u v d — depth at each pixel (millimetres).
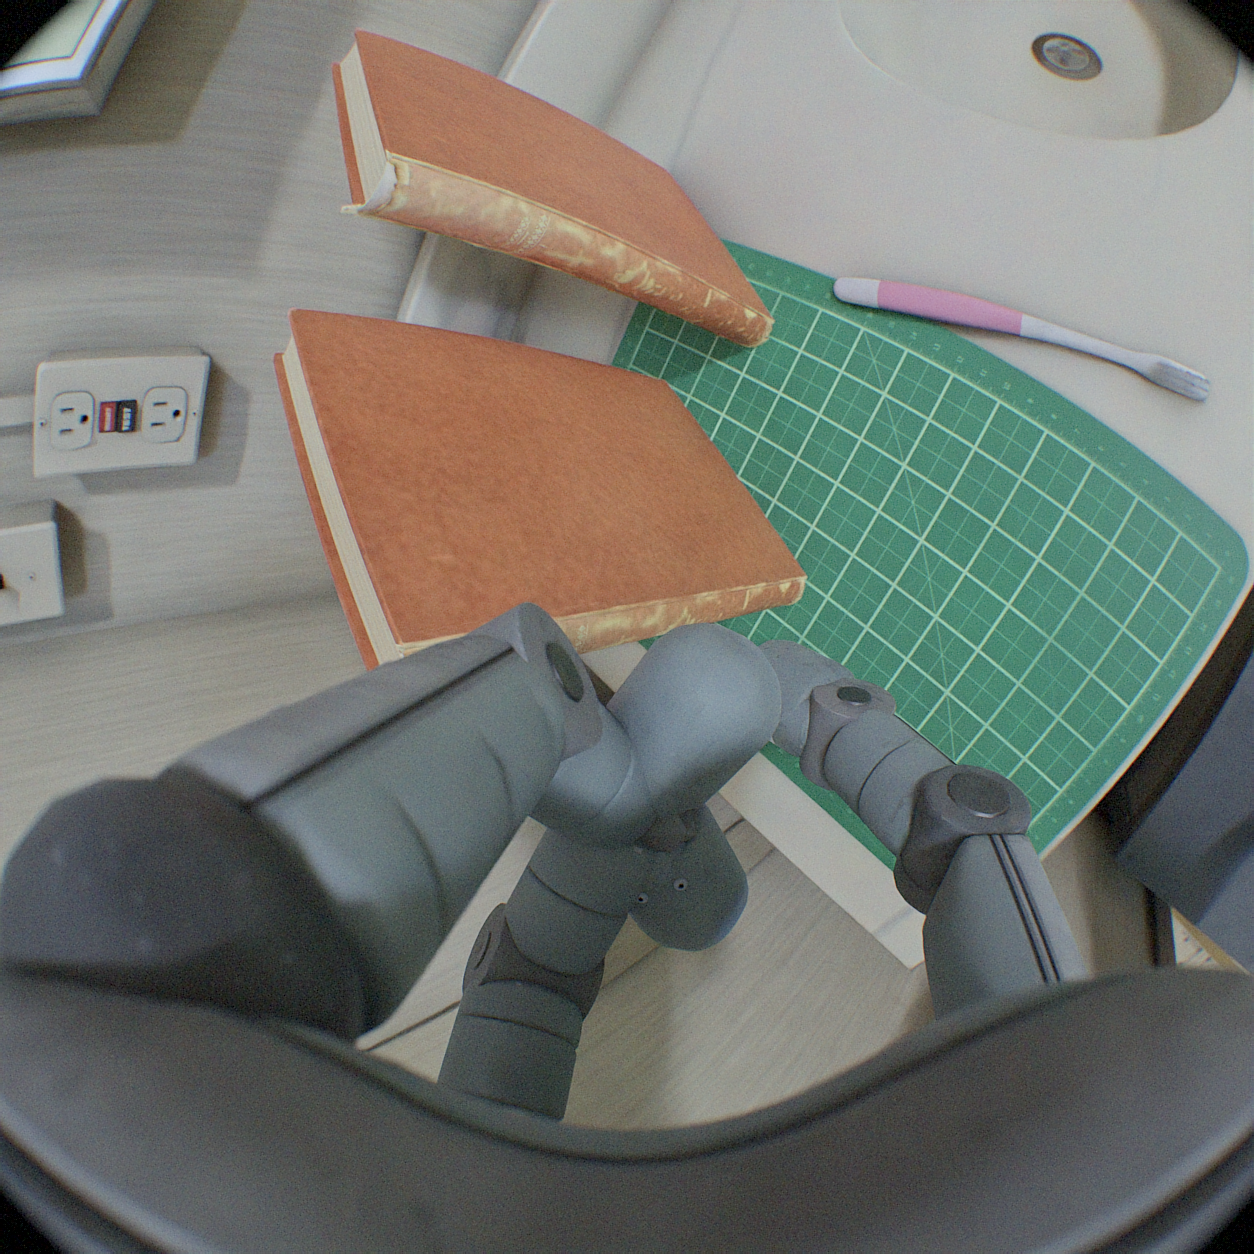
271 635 419
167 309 251
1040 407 210
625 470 243
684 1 263
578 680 83
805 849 323
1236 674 467
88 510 281
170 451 280
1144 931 535
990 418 226
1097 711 211
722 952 354
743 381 304
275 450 373
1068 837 666
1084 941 482
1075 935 486
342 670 426
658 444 277
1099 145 149
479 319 393
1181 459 171
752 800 343
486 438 197
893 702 127
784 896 415
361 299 346
